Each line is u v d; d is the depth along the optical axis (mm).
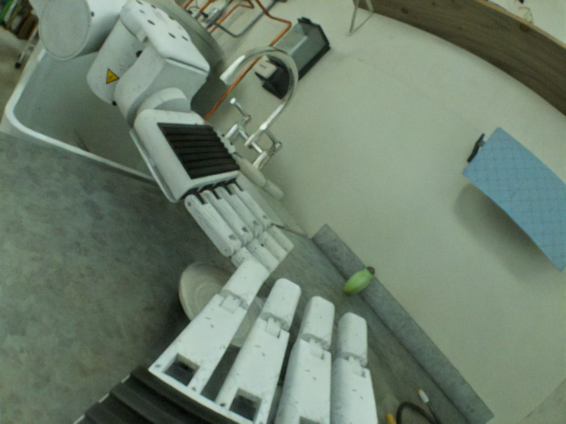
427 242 551
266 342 87
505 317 420
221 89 1045
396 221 598
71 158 172
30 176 123
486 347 426
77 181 161
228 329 85
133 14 167
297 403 66
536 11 436
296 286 128
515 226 449
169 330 133
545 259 395
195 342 72
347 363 94
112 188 191
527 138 458
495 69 518
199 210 188
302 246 497
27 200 111
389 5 657
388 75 680
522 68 432
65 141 606
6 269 77
